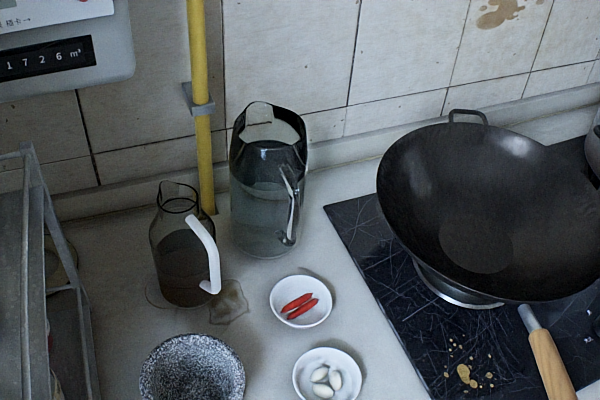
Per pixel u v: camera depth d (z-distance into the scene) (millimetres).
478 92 884
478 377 543
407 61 788
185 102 716
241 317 634
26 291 343
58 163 716
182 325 625
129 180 768
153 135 734
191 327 622
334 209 773
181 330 619
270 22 677
